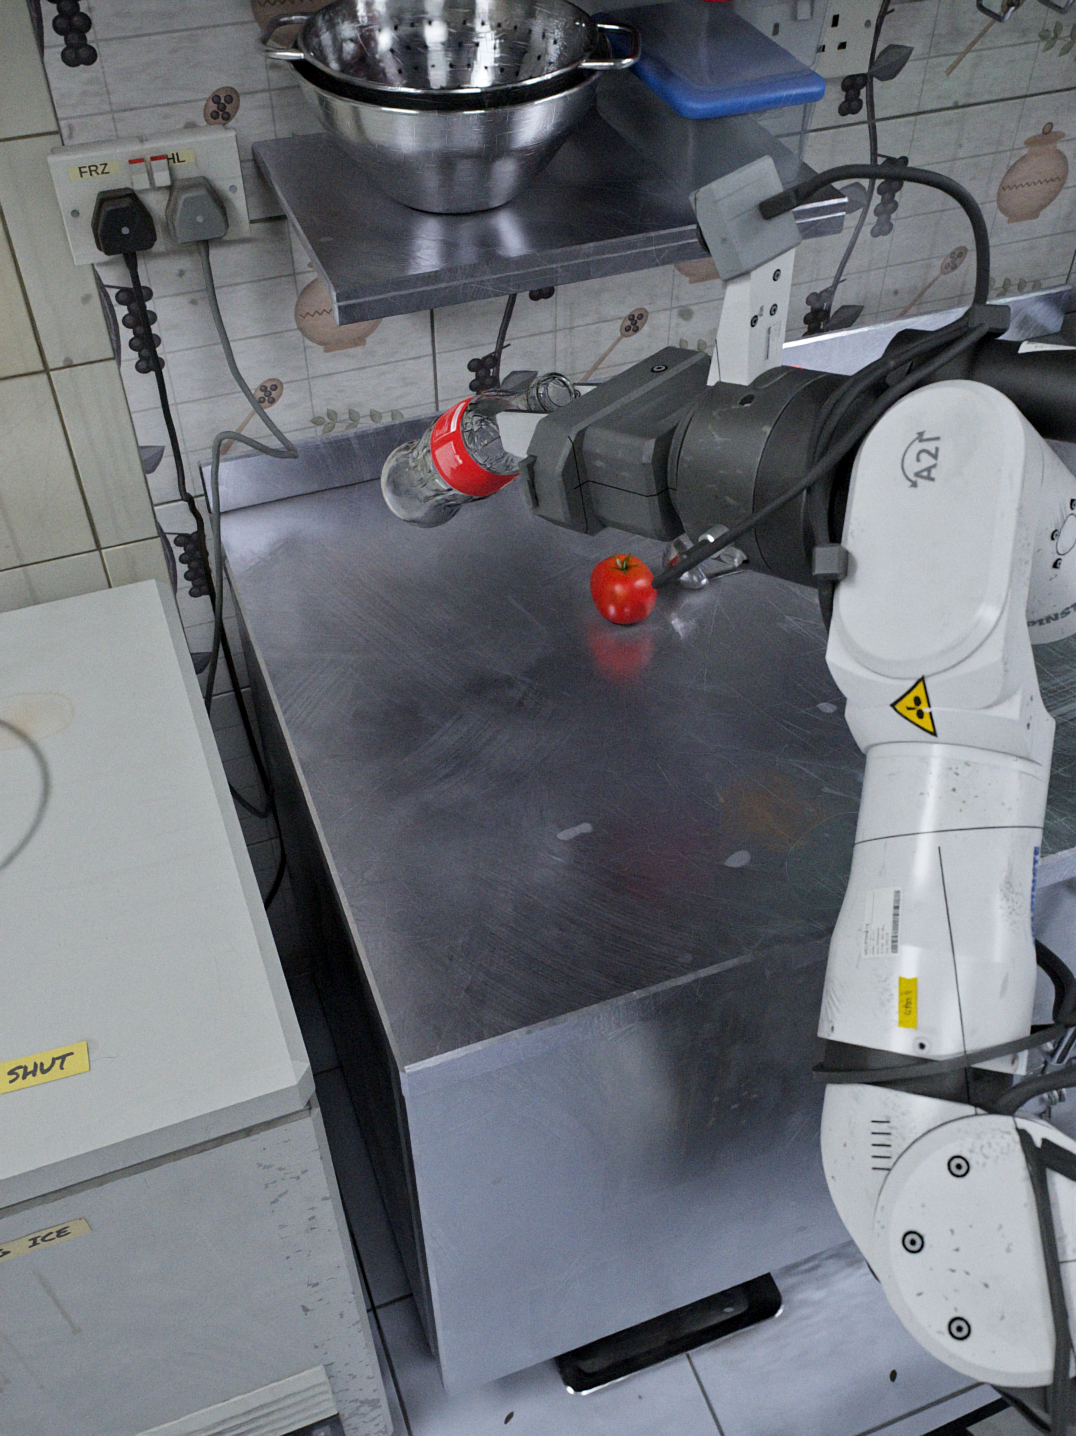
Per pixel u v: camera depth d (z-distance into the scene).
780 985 1.067
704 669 1.187
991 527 0.456
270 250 1.211
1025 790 0.474
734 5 1.172
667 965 0.974
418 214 1.046
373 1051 1.162
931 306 1.532
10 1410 1.115
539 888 1.021
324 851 1.050
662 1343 1.611
